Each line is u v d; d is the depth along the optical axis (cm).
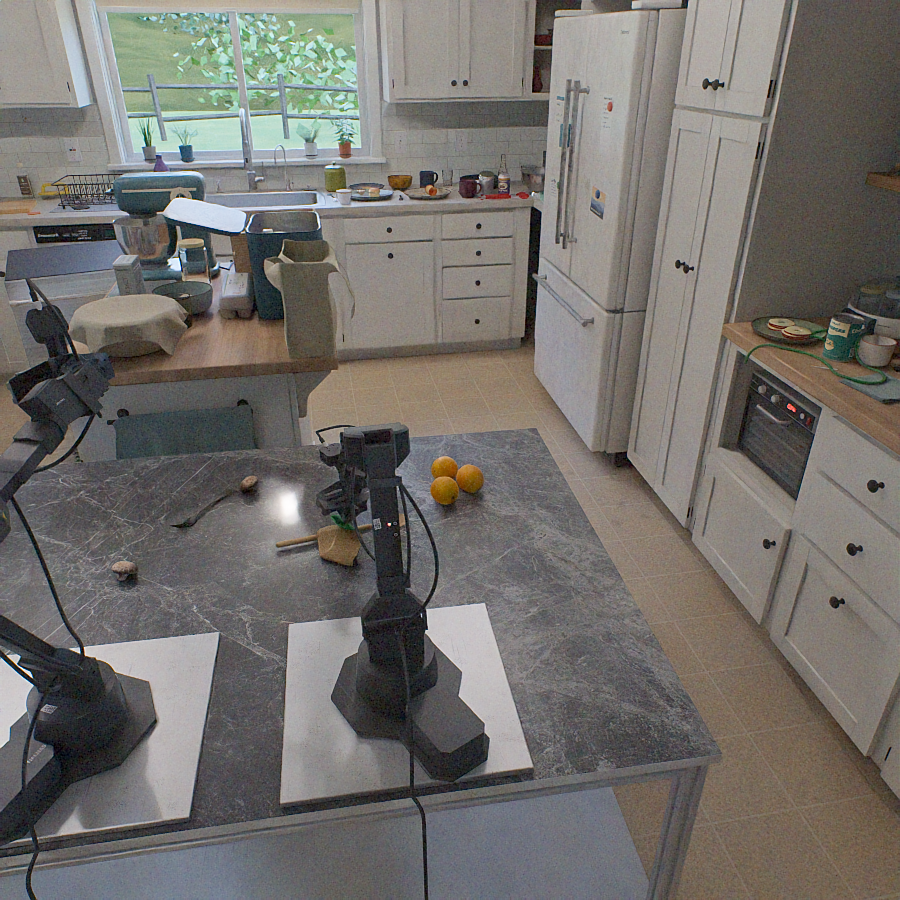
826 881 167.0
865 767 193.0
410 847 150.1
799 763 194.0
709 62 227.0
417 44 385.3
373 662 115.3
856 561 179.9
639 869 146.1
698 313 247.0
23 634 97.3
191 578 148.5
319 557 154.4
